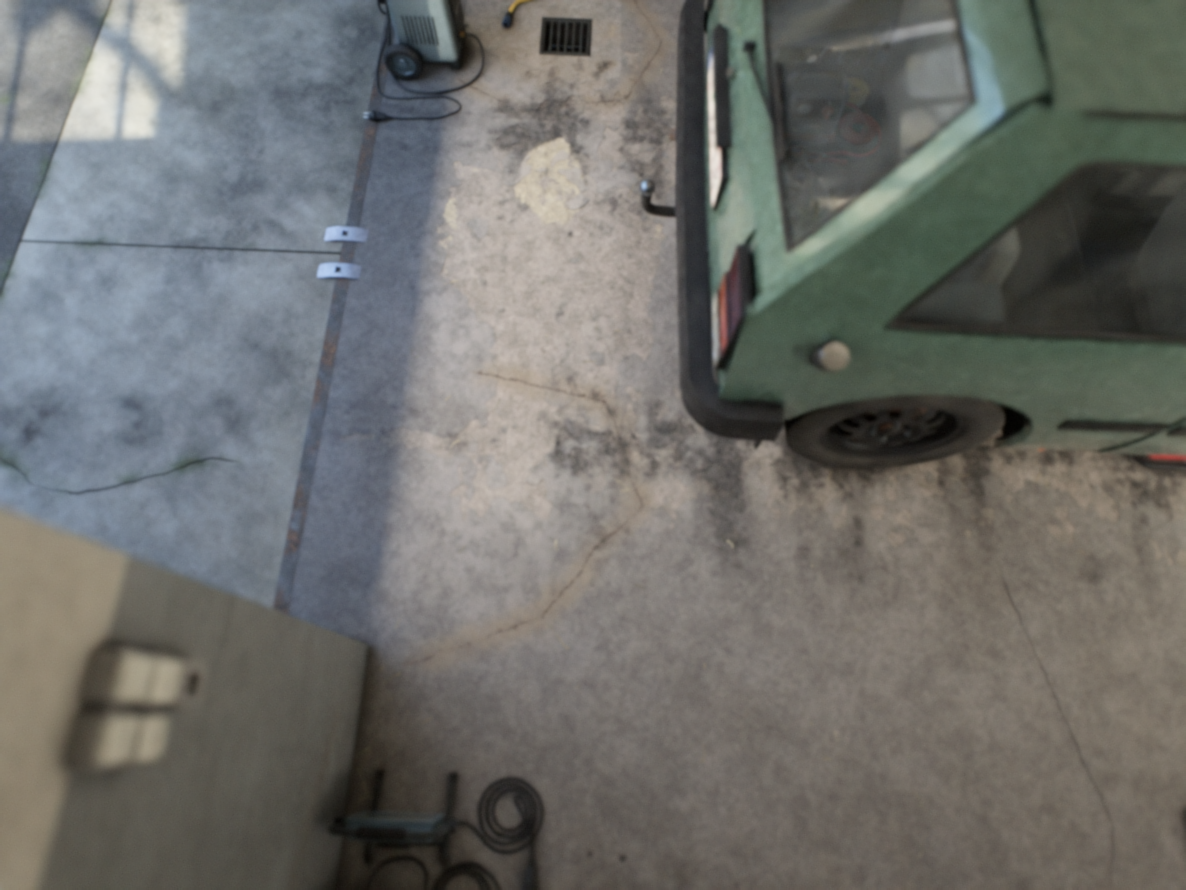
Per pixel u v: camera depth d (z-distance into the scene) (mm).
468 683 2131
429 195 2750
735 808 2026
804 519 2325
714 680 2146
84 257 2626
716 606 2223
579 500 2335
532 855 1966
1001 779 2064
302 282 2605
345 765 1993
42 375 2458
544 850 1981
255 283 2600
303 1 3097
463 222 2711
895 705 2130
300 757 1667
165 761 1128
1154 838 2017
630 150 2845
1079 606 2242
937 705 2132
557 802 2024
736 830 2007
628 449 2401
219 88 2918
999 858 1993
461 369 2493
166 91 2908
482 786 2035
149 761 1015
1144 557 2300
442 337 2536
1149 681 2166
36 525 848
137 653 978
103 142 2812
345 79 2946
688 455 2396
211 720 1265
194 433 2393
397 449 2386
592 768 2056
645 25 3081
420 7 2688
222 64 2964
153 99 2892
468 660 2154
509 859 1972
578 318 2573
